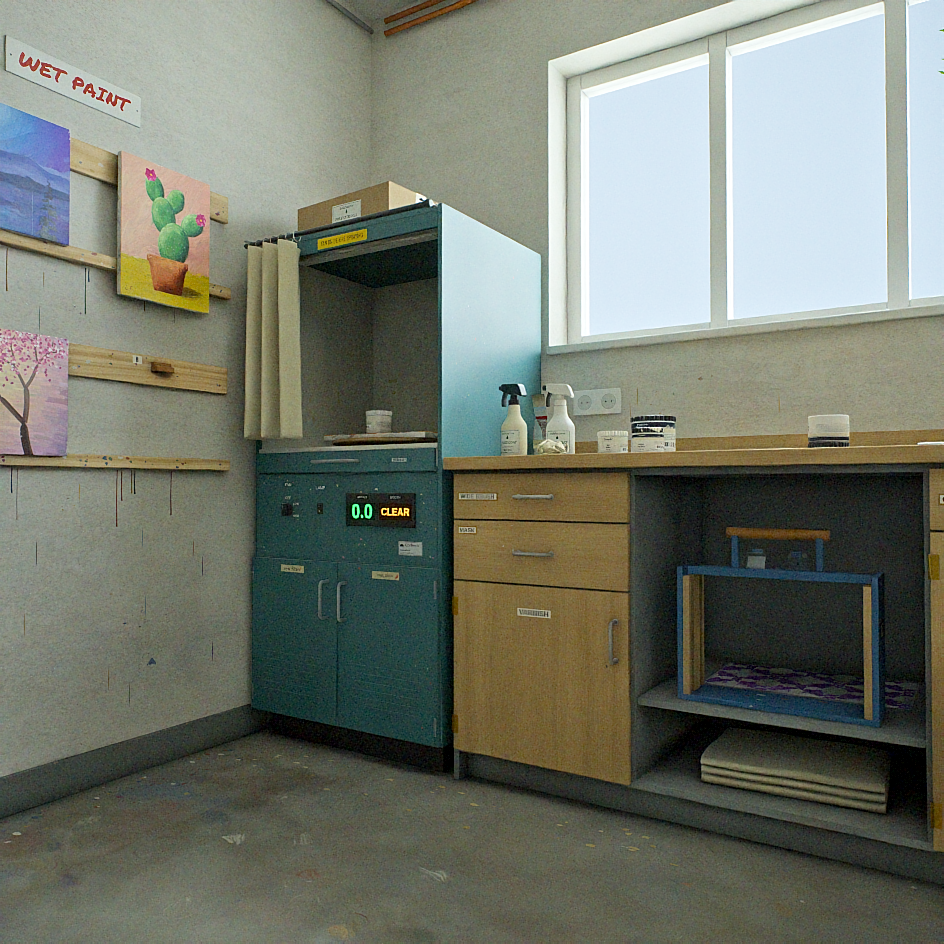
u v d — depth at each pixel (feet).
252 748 8.150
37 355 6.566
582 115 9.388
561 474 6.691
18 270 6.613
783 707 5.936
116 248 7.369
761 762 6.222
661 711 6.892
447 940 4.688
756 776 6.132
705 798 6.062
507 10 9.379
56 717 6.846
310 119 9.537
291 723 8.509
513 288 8.468
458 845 5.935
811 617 7.399
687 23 8.338
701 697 6.255
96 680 7.158
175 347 7.899
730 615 7.797
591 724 6.509
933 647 5.216
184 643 7.953
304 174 9.442
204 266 7.996
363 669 7.700
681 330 8.664
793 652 7.479
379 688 7.590
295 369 8.013
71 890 5.271
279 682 8.303
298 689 8.151
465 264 7.678
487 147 9.499
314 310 9.337
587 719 6.529
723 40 8.465
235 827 6.251
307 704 8.089
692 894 5.218
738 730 7.056
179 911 5.010
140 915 4.963
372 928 4.816
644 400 8.395
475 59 9.611
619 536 6.404
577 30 8.884
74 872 5.519
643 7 8.470
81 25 7.102
